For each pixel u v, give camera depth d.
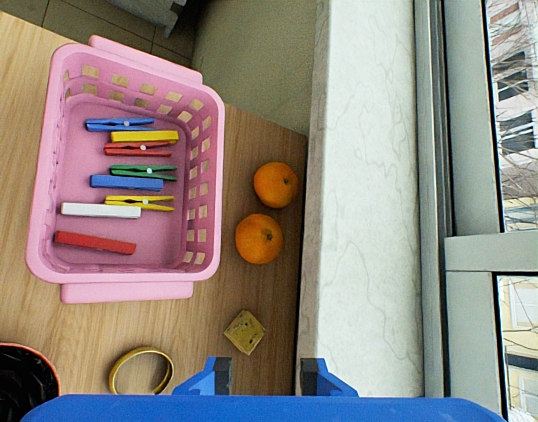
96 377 0.324
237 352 0.413
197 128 0.426
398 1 0.473
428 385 0.375
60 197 0.325
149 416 0.131
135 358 0.346
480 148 0.416
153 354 0.357
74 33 1.095
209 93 0.352
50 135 0.263
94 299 0.266
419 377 0.377
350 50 0.391
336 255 0.329
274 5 0.752
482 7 0.455
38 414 0.131
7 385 0.215
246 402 0.140
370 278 0.353
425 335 0.388
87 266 0.324
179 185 0.397
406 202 0.412
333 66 0.369
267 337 0.441
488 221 0.392
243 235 0.400
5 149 0.308
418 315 0.393
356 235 0.350
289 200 0.442
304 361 0.189
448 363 0.380
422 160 0.436
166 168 0.378
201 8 1.348
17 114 0.318
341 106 0.367
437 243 0.399
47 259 0.280
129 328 0.347
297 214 0.502
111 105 0.363
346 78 0.379
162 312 0.368
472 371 0.350
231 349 0.409
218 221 0.337
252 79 0.777
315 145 0.355
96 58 0.295
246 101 0.782
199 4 1.392
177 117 0.397
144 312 0.358
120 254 0.349
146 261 0.363
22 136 0.317
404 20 0.476
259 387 0.424
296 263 0.487
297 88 0.599
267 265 0.457
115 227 0.349
